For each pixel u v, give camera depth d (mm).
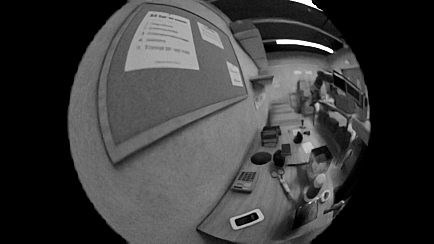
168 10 91
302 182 204
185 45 203
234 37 775
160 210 105
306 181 193
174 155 183
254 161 461
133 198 68
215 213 223
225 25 624
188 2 153
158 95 152
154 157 143
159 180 138
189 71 221
